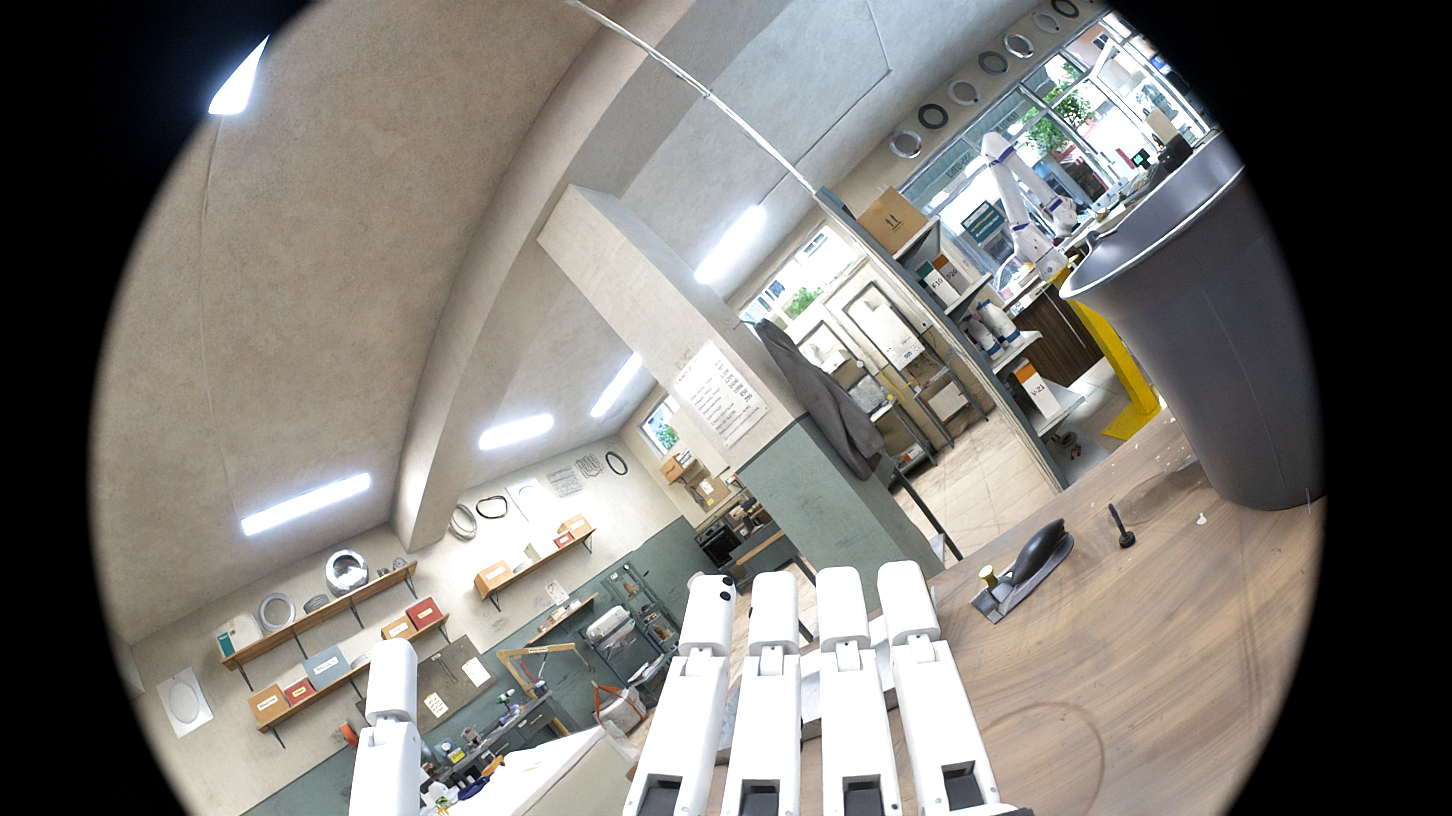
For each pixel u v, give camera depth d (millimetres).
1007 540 501
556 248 1985
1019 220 1789
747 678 104
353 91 912
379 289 1934
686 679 106
